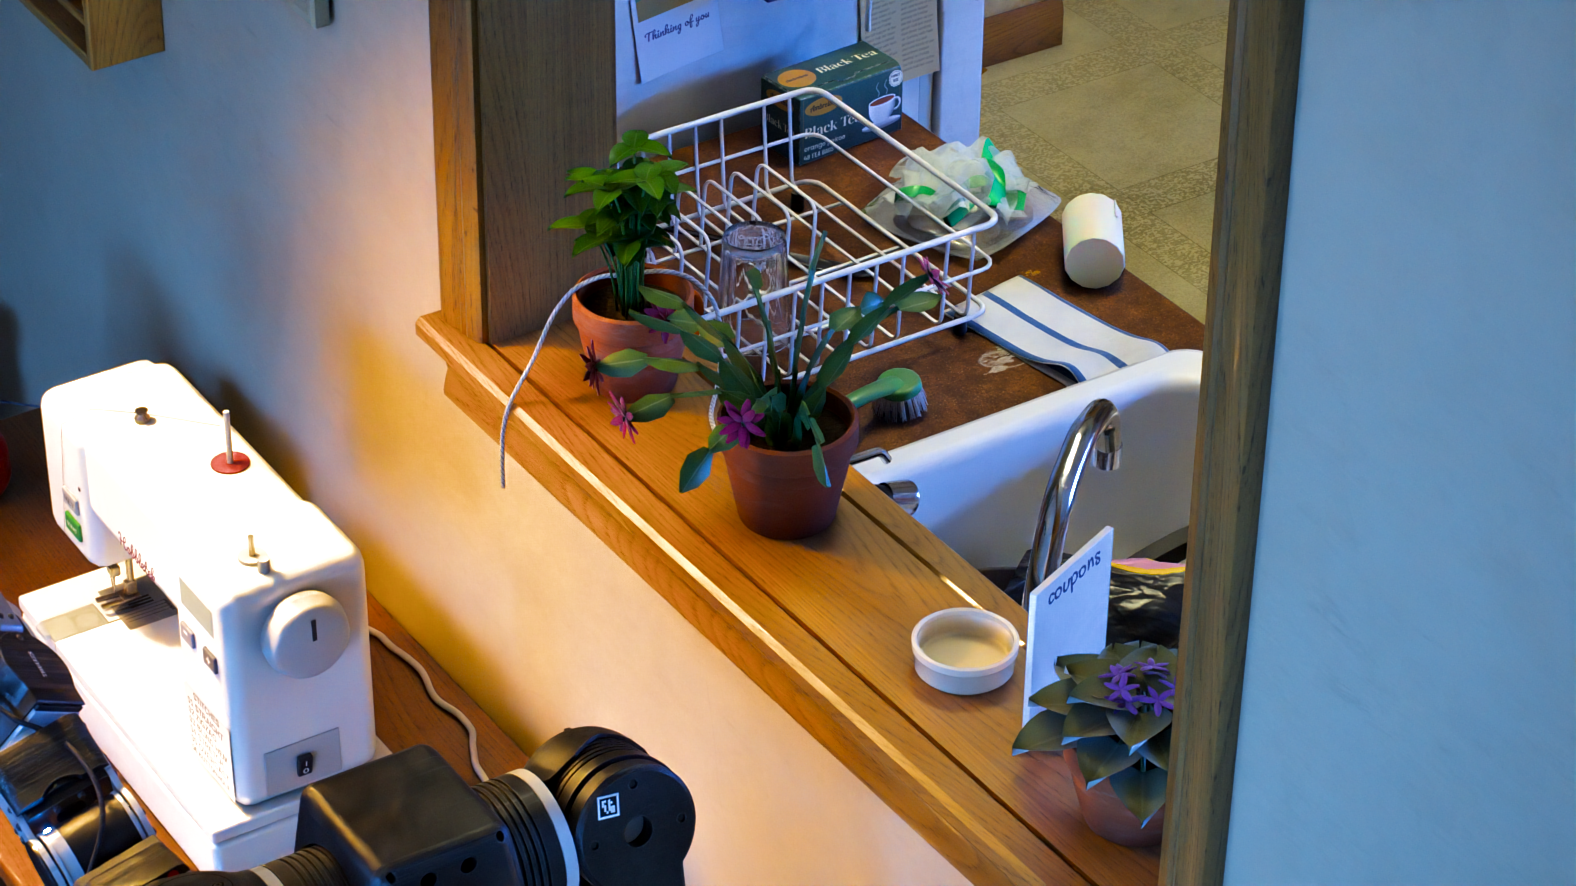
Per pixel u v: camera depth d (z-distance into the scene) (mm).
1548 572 2115
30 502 3676
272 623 3052
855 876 2949
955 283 3674
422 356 3359
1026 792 2724
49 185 4088
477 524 3366
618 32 3852
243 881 2474
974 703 2812
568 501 3150
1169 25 6201
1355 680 2305
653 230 3069
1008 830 2688
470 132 3115
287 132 3471
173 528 3126
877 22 4040
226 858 3157
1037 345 3621
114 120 3854
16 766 2657
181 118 3690
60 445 3286
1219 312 2291
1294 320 2249
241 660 3073
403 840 2480
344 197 3402
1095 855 2665
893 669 2846
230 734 3116
